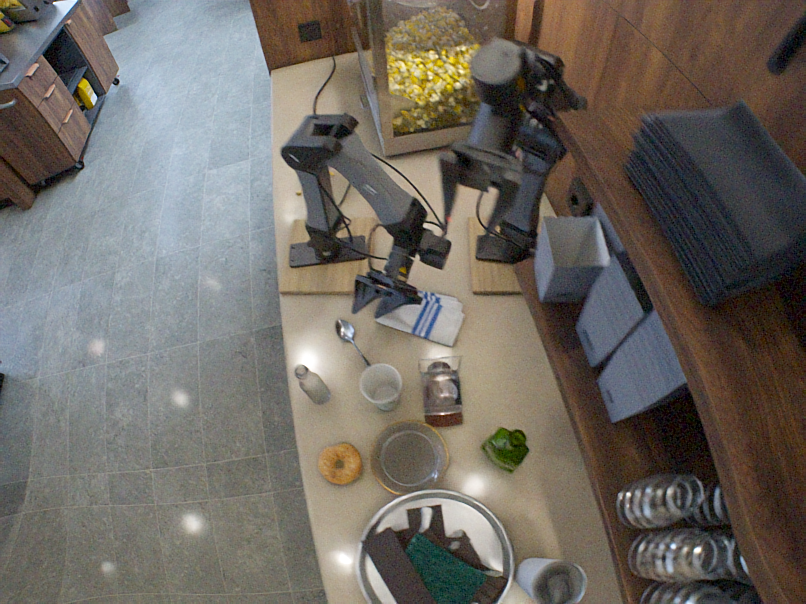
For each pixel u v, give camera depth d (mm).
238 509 1631
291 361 977
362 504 824
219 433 1792
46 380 1897
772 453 263
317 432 898
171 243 2311
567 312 678
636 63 639
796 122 361
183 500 1637
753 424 278
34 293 2190
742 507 248
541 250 651
